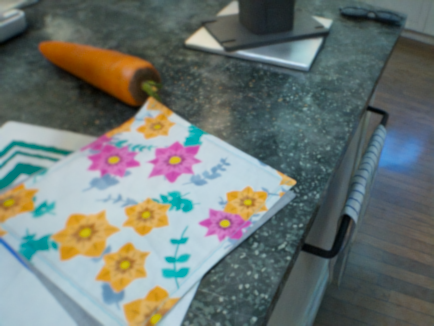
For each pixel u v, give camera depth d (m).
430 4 2.675
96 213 0.334
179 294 0.296
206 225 0.346
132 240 0.320
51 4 0.615
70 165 0.367
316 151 0.447
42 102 0.433
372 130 2.029
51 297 0.278
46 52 0.466
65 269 0.292
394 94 2.328
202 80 0.514
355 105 0.528
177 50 0.562
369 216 1.607
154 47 0.559
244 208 0.368
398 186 1.762
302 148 0.447
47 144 0.385
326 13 0.750
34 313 0.267
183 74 0.518
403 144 1.989
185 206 0.357
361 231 1.545
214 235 0.340
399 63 2.640
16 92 0.438
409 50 2.825
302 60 0.572
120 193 0.354
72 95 0.451
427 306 1.358
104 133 0.413
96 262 0.301
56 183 0.349
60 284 0.283
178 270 0.310
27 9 0.591
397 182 1.780
